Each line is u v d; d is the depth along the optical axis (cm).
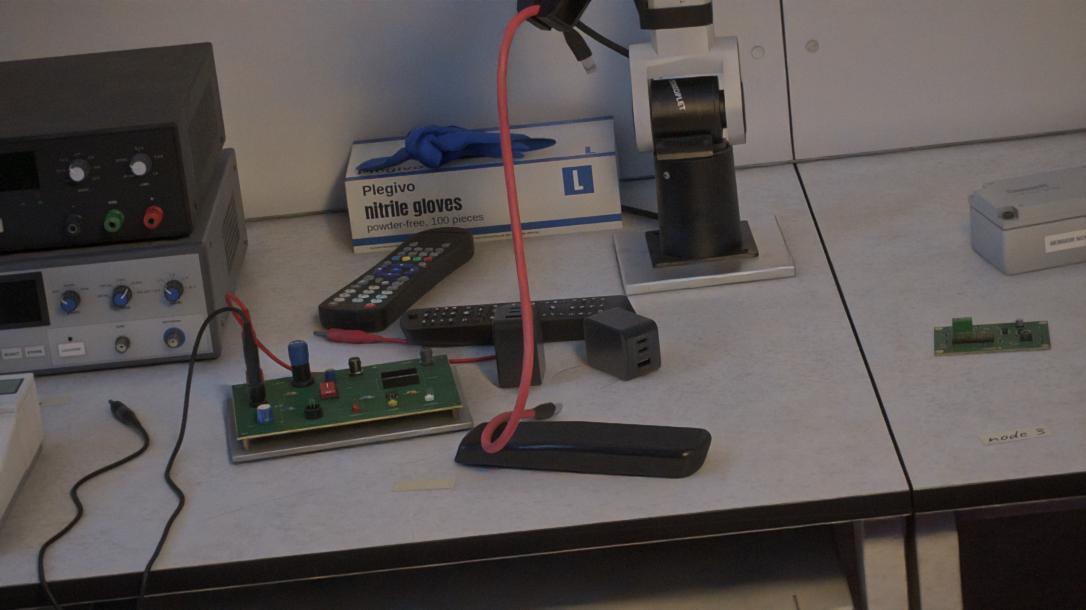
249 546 218.7
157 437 240.4
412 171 276.4
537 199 276.1
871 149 289.5
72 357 254.5
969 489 216.3
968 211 271.2
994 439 222.8
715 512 216.4
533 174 275.3
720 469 222.9
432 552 216.8
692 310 254.8
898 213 272.7
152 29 283.7
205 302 252.9
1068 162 281.3
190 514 225.2
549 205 276.3
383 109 286.8
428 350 242.6
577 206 276.3
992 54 286.7
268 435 233.0
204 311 253.1
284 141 287.6
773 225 270.1
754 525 216.8
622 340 239.9
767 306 253.9
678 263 262.6
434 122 287.4
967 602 299.8
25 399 234.2
